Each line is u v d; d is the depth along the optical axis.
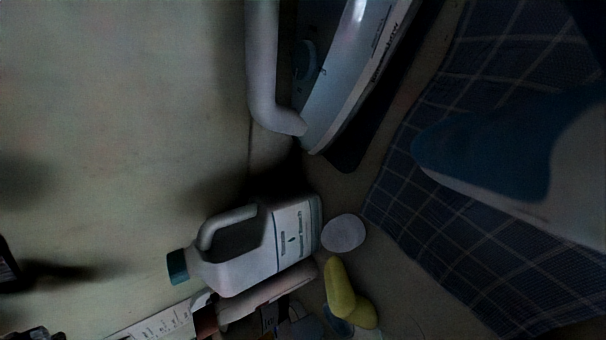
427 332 0.237
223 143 0.334
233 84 0.283
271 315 0.575
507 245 0.160
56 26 0.172
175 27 0.213
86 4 0.174
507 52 0.141
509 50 0.140
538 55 0.130
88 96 0.210
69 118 0.213
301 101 0.231
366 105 0.244
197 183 0.356
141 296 0.473
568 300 0.138
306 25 0.200
